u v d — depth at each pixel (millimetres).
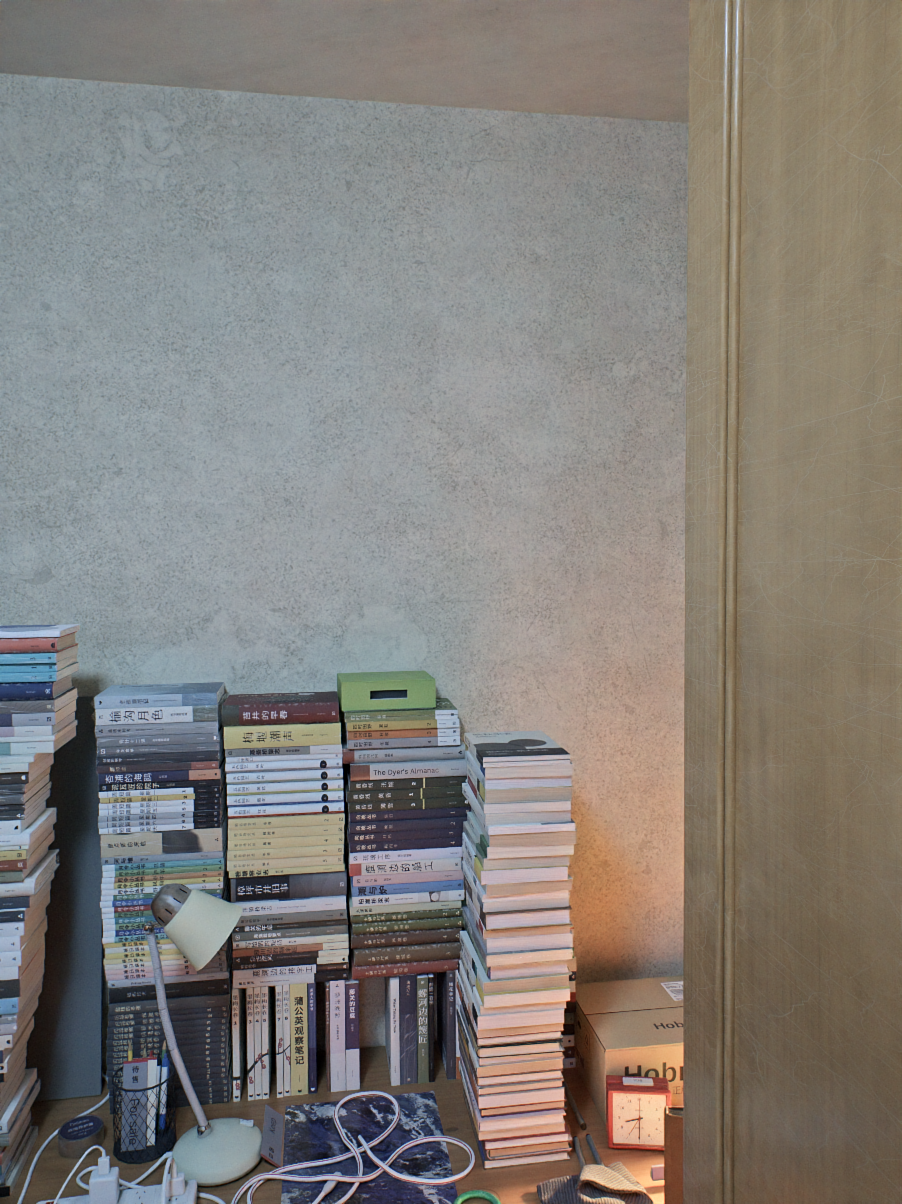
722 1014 644
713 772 642
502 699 1931
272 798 1712
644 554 1964
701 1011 669
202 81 1754
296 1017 1737
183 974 1701
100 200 1762
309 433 1843
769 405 574
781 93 556
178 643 1823
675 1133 1337
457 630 1909
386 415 1865
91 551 1789
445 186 1862
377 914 1749
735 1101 636
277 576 1846
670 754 1995
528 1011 1531
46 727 1476
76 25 1571
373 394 1859
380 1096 1738
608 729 1970
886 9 456
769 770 580
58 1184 1508
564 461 1927
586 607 1950
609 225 1918
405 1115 1677
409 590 1889
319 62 1688
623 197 1920
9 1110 1507
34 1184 1509
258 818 1709
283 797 1716
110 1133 1637
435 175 1858
